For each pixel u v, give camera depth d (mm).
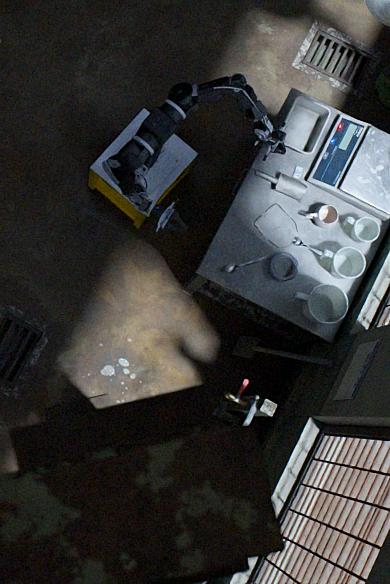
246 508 1212
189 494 1215
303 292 4937
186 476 1219
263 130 4757
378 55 6059
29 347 5840
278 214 5013
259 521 1209
